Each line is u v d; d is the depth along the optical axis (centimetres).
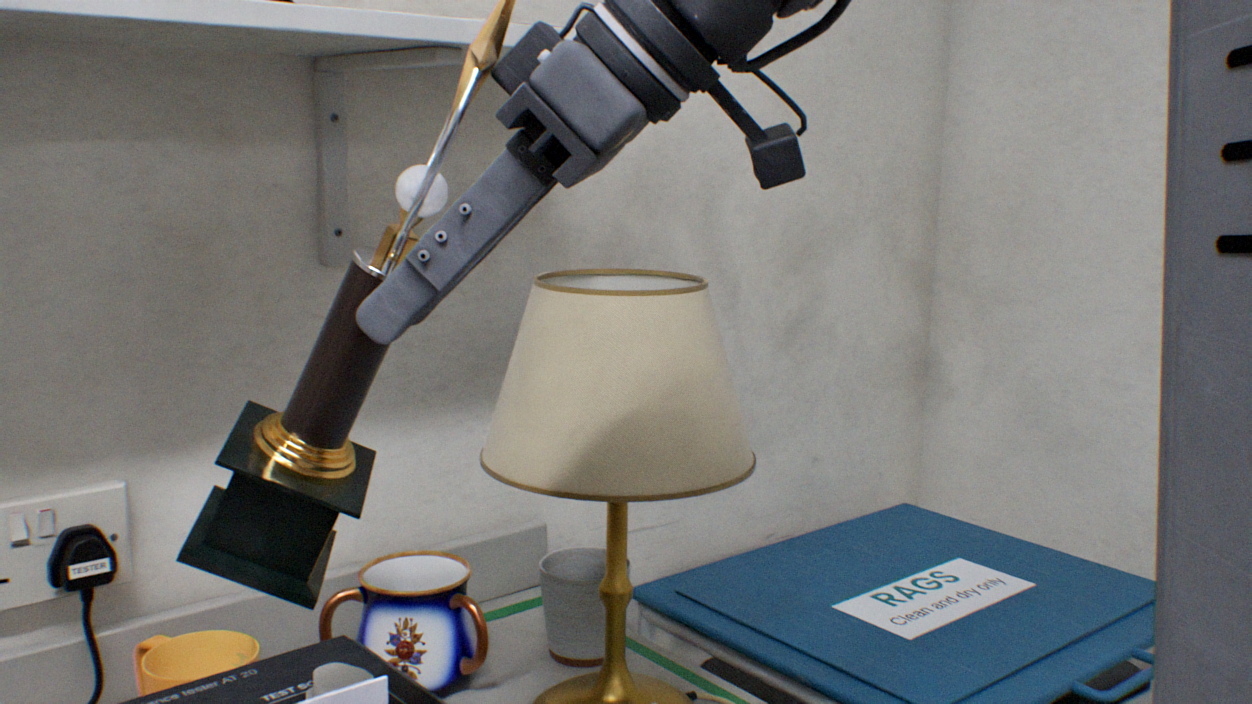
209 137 95.1
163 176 93.2
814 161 143.6
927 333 165.1
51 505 89.8
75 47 87.5
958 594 128.2
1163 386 13.5
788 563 136.7
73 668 92.8
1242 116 11.8
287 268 101.3
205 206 95.8
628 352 80.0
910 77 153.1
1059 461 151.7
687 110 128.6
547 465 80.4
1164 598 13.4
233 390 99.9
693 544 140.7
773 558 138.3
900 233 157.2
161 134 92.6
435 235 54.7
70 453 92.1
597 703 91.4
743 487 144.9
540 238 118.4
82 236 90.0
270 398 102.3
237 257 98.3
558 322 81.6
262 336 100.8
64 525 90.7
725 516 143.6
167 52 91.9
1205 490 12.5
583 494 79.2
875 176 151.8
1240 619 11.9
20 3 63.4
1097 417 146.8
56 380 90.5
